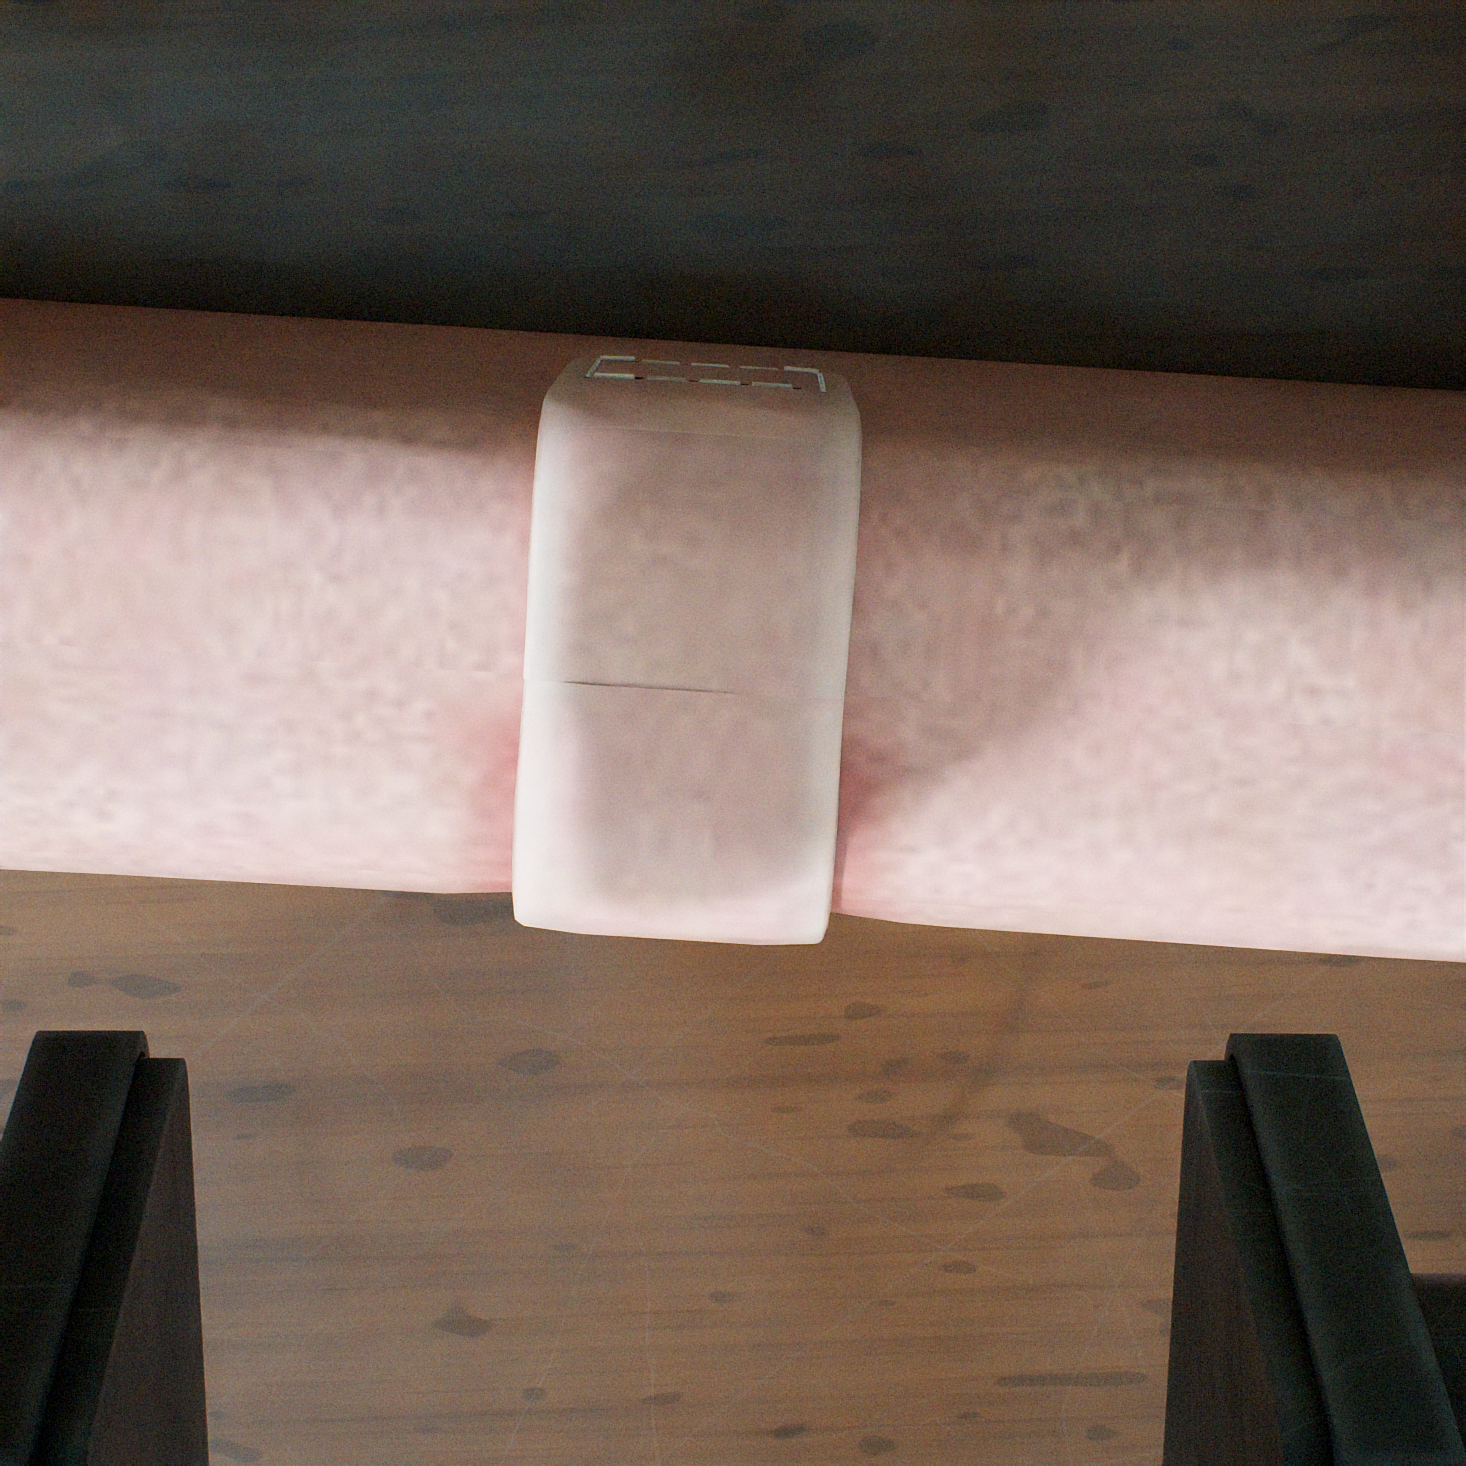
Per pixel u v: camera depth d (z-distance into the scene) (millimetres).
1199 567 247
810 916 251
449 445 249
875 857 250
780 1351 357
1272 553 247
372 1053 353
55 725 248
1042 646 247
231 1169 355
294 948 352
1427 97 340
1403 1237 356
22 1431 166
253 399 252
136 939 352
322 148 341
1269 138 341
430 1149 355
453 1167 355
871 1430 359
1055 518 248
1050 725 248
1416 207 342
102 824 251
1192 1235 199
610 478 245
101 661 248
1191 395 305
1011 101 340
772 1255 356
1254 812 249
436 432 250
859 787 249
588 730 246
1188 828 249
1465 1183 355
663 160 341
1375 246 342
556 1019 353
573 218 342
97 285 343
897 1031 353
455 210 342
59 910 351
